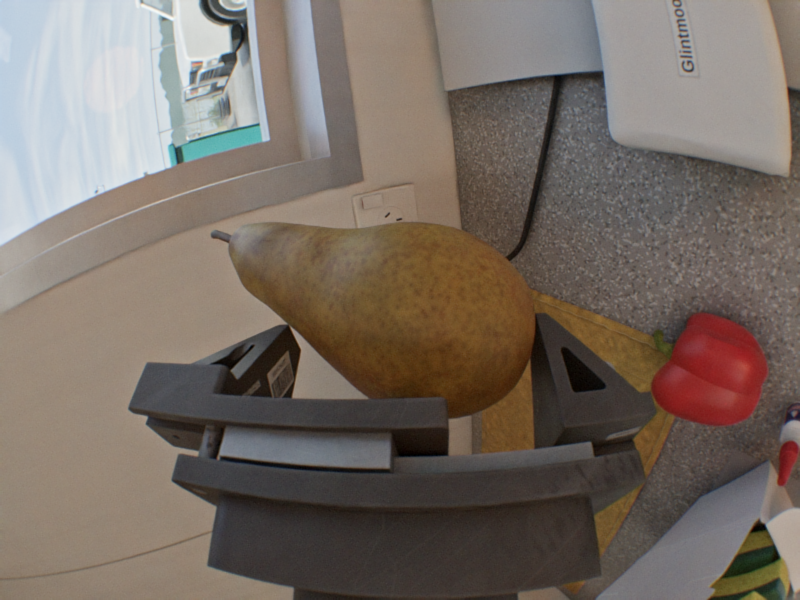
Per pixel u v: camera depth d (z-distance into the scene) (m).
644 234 0.251
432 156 0.404
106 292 0.255
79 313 0.242
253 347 0.117
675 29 0.112
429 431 0.074
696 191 0.199
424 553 0.058
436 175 0.415
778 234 0.149
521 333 0.110
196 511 0.364
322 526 0.062
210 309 0.321
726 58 0.097
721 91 0.110
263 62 0.348
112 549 0.297
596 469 0.061
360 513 0.064
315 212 0.352
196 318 0.315
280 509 0.065
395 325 0.103
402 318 0.102
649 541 0.310
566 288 0.343
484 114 0.349
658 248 0.244
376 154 0.367
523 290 0.118
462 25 0.280
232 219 0.308
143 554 0.327
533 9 0.214
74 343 0.244
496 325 0.104
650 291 0.262
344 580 0.054
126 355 0.280
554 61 0.226
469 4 0.260
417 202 0.413
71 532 0.255
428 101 0.377
